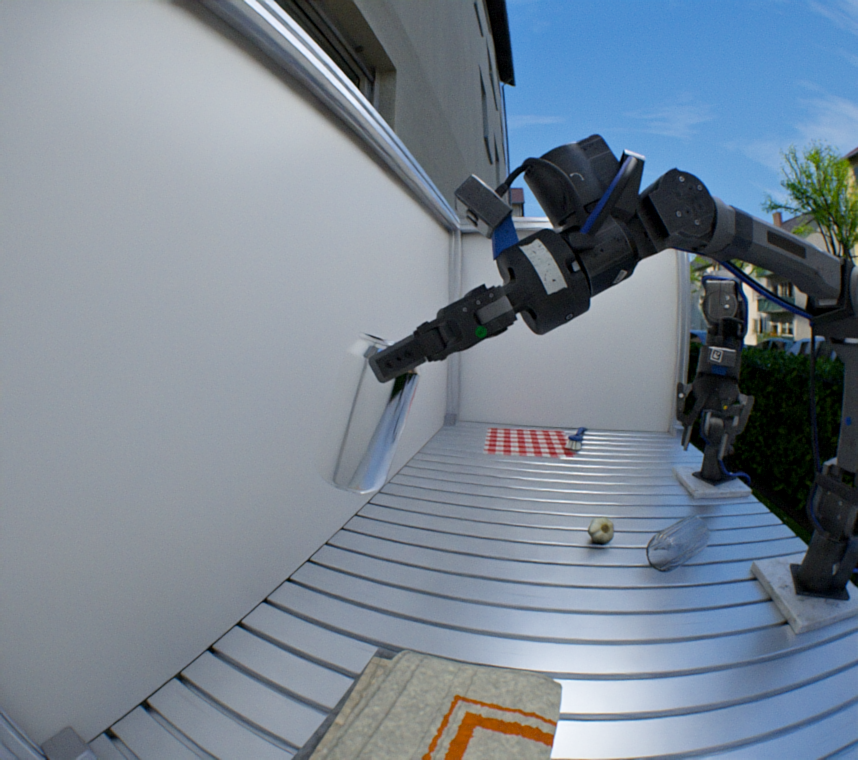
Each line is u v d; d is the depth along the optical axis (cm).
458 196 24.8
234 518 34.1
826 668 10.9
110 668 15.6
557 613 36.5
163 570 24.2
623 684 22.6
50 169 13.4
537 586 41.4
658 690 20.4
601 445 99.0
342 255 54.9
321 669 27.5
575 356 116.5
